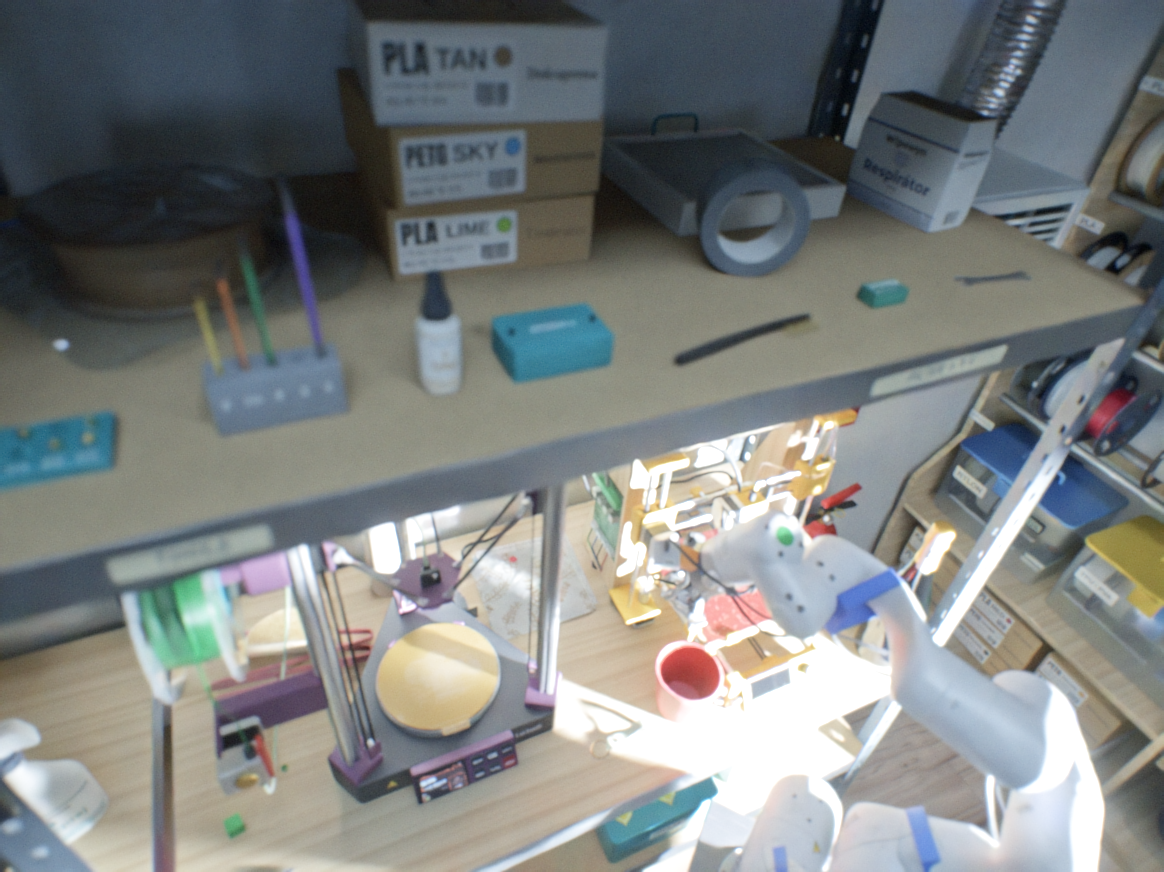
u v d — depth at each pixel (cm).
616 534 122.8
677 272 76.3
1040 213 125.5
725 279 75.9
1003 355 73.0
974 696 74.9
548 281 72.5
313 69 84.9
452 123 62.8
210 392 48.1
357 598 128.6
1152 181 149.7
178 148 84.0
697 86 107.1
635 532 111.3
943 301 75.8
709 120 111.5
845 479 197.0
